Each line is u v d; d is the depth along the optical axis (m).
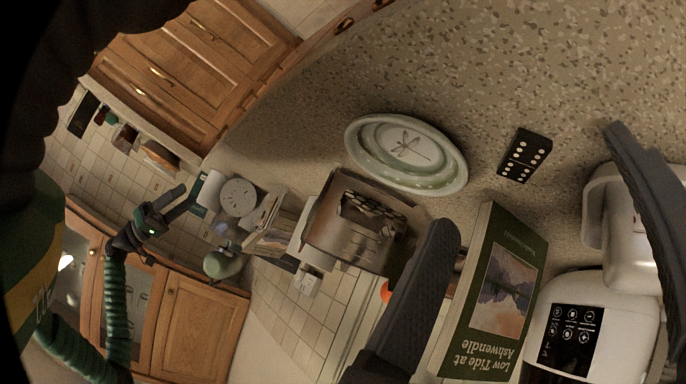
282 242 0.716
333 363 0.739
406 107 0.149
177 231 1.139
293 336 0.925
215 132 0.830
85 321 0.445
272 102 0.195
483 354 0.193
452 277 0.653
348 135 0.164
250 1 0.804
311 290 0.931
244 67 0.858
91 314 0.490
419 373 0.592
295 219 0.659
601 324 0.175
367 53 0.116
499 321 0.203
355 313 0.784
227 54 0.778
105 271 0.283
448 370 0.178
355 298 0.814
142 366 0.698
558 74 0.078
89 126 0.549
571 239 0.211
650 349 0.131
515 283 0.215
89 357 0.138
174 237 1.125
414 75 0.120
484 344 0.194
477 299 0.195
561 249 0.243
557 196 0.162
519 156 0.134
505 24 0.071
